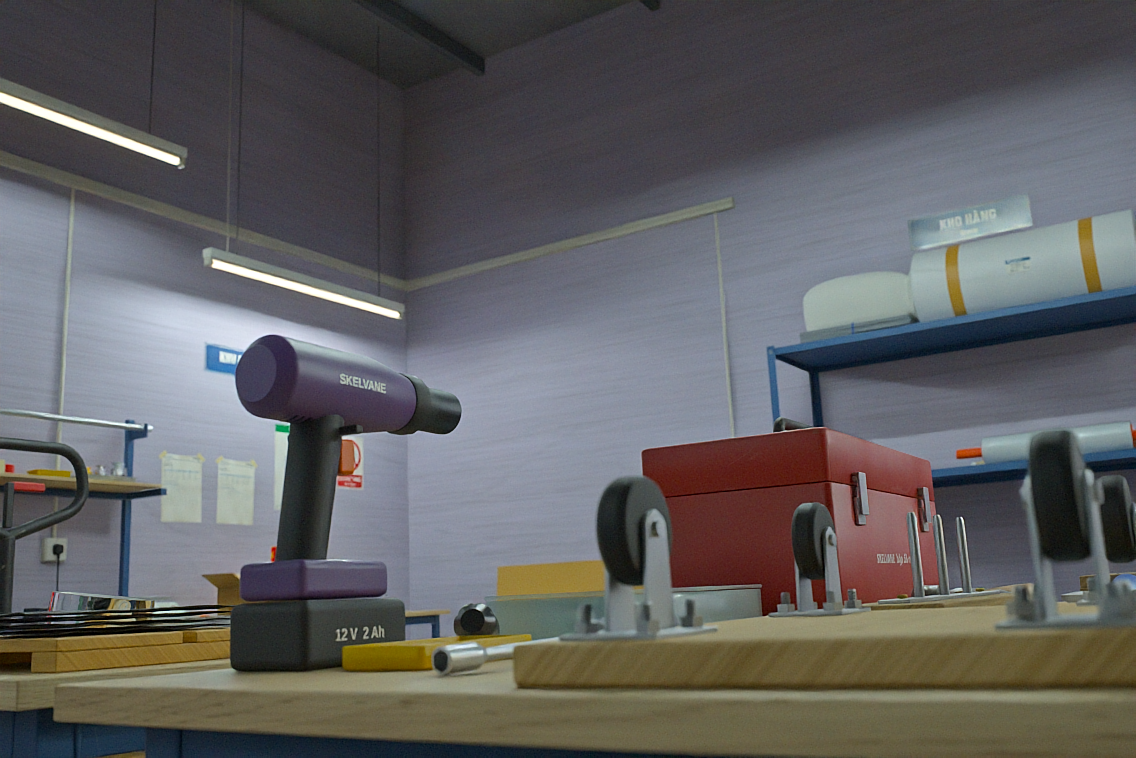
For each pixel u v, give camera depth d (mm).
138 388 4592
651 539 470
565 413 5444
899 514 1225
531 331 5643
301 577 636
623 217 5429
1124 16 4232
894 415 4511
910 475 1292
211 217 5069
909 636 370
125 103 4751
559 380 5496
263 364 659
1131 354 4039
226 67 5288
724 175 5141
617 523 459
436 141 6239
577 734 400
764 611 1047
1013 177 4383
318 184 5715
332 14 5588
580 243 5516
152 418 4628
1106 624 350
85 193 4513
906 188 4630
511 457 5592
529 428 5555
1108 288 3791
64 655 718
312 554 662
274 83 5551
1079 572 4026
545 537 5398
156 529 4561
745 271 5001
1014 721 318
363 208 5990
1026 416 4217
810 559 669
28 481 3911
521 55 5975
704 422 5001
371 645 634
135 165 4748
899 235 4616
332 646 641
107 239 4571
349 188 5917
